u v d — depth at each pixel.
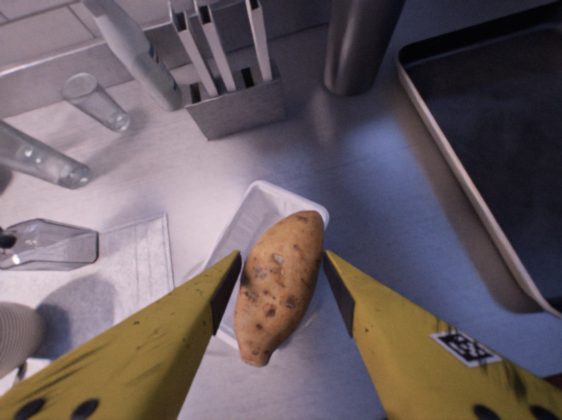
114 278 0.336
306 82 0.415
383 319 0.075
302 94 0.407
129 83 0.463
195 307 0.083
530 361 0.256
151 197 0.374
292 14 0.424
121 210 0.373
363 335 0.078
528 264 0.284
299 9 0.419
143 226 0.357
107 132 0.428
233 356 0.289
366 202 0.333
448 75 0.384
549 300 0.269
